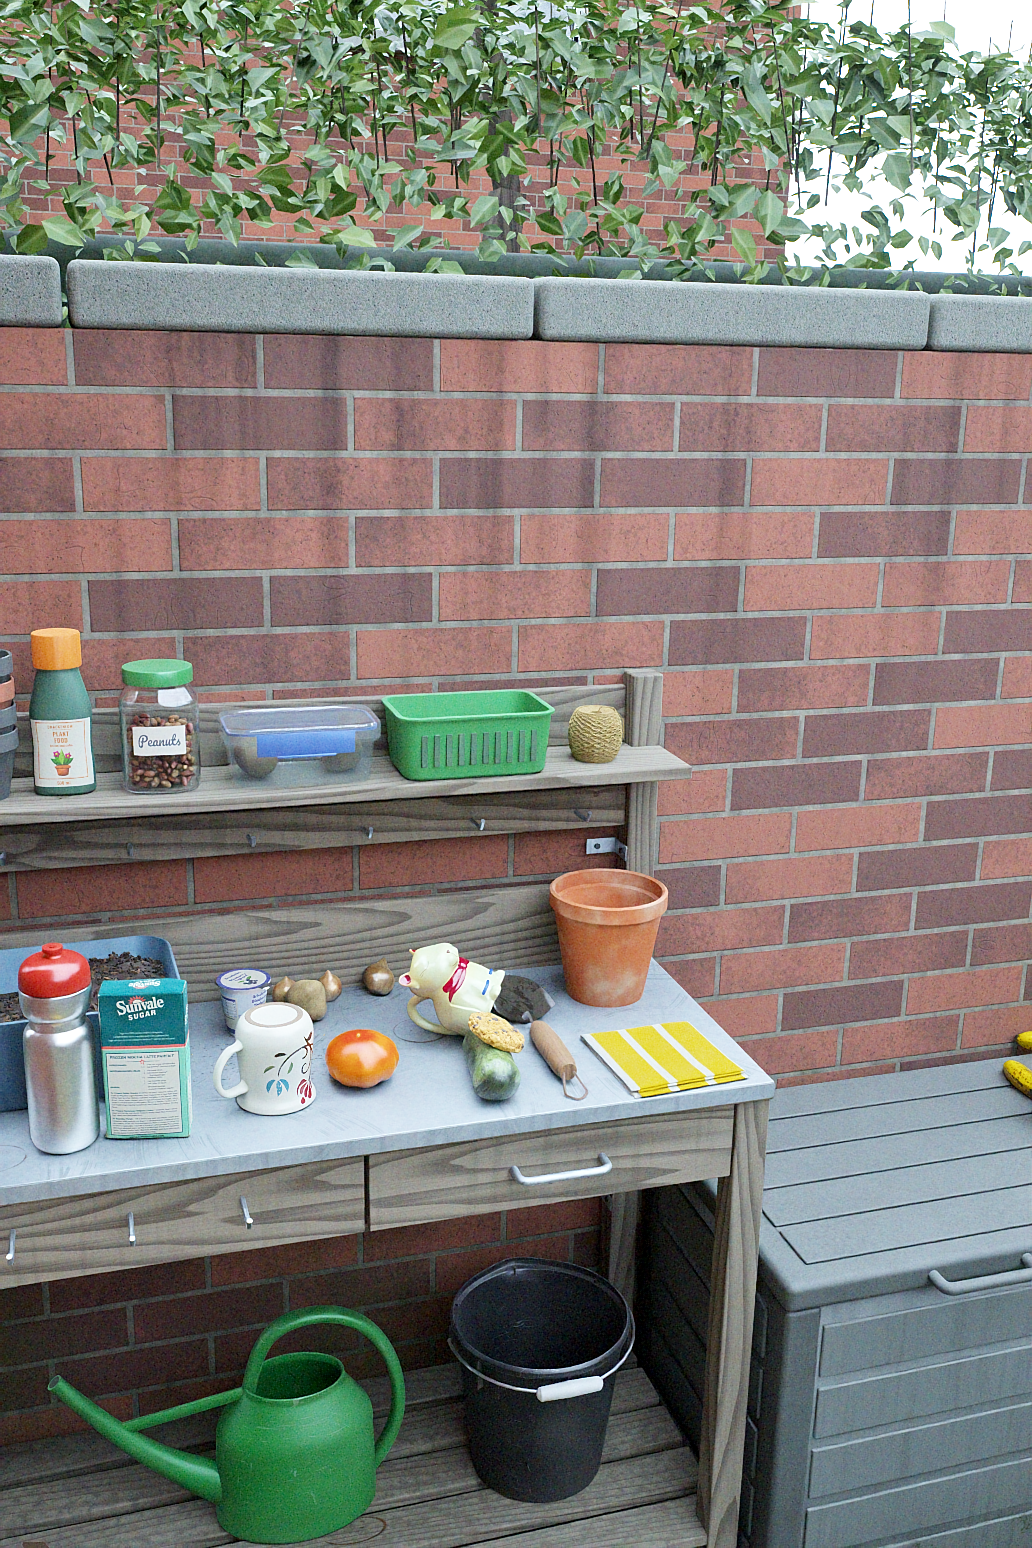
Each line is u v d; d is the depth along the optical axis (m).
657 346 1.943
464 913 2.022
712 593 2.064
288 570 1.877
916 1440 1.953
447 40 3.588
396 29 3.623
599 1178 1.736
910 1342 1.901
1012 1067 2.315
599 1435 2.002
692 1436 2.154
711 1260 2.044
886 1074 2.352
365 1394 1.966
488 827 2.009
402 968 2.017
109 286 1.718
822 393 2.032
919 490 2.118
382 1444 1.989
